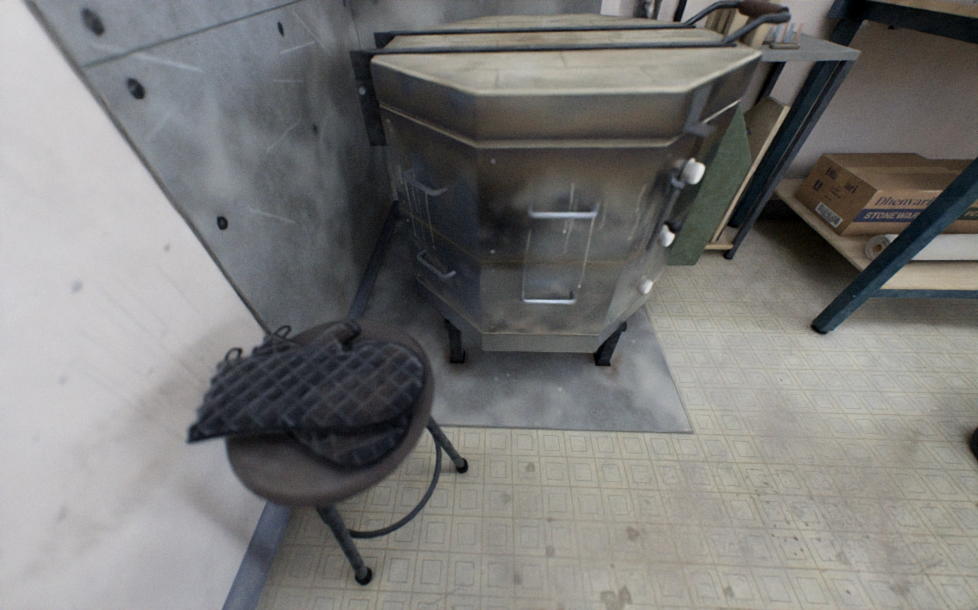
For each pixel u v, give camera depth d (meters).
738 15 0.954
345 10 1.111
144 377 0.504
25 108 0.374
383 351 0.504
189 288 0.577
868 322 1.217
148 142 0.488
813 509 0.830
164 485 0.537
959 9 0.792
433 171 0.670
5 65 0.358
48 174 0.394
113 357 0.463
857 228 1.176
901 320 1.219
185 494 0.574
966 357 1.109
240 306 0.693
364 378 0.473
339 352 0.508
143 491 0.505
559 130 0.521
